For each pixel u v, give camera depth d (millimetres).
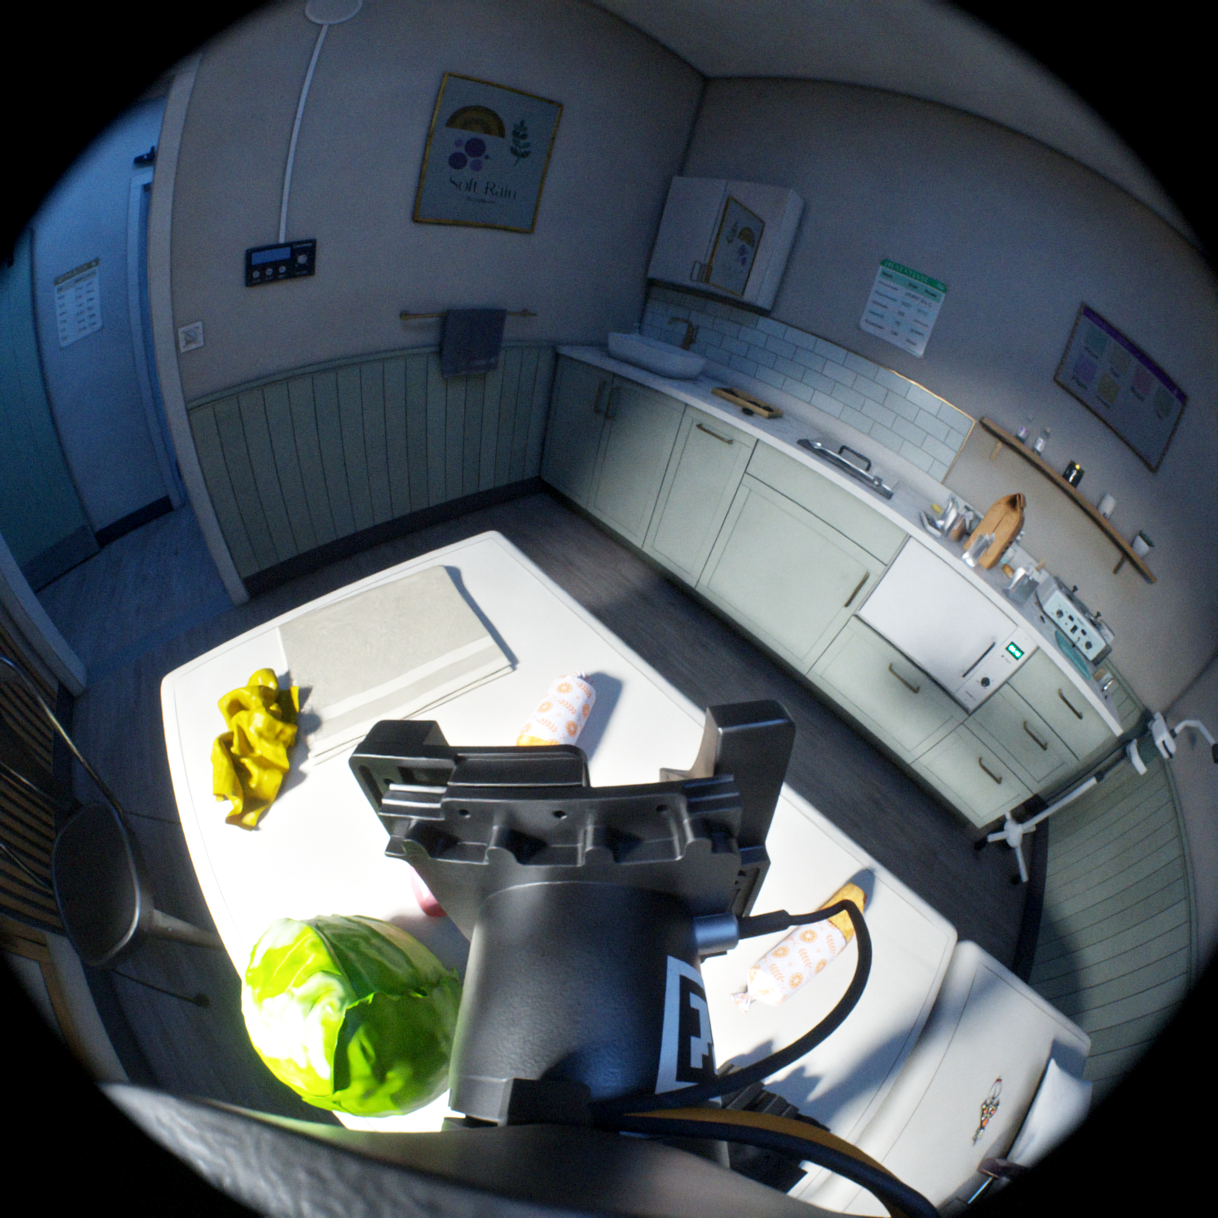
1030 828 1096
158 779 713
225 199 390
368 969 166
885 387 1302
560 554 1943
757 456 1329
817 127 778
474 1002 53
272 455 1100
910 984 287
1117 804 679
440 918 313
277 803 337
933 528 1009
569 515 2207
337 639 509
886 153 687
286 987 124
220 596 1288
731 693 1543
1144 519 605
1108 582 813
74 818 261
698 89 889
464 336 1325
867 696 1354
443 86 498
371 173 656
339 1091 86
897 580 1128
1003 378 915
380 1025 132
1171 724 527
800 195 1064
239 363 809
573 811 74
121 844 312
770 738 91
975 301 844
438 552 706
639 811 74
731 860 75
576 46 526
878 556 1154
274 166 420
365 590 590
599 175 1141
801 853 432
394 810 77
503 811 74
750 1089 188
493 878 76
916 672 1173
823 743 1441
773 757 93
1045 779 833
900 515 1042
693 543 1690
